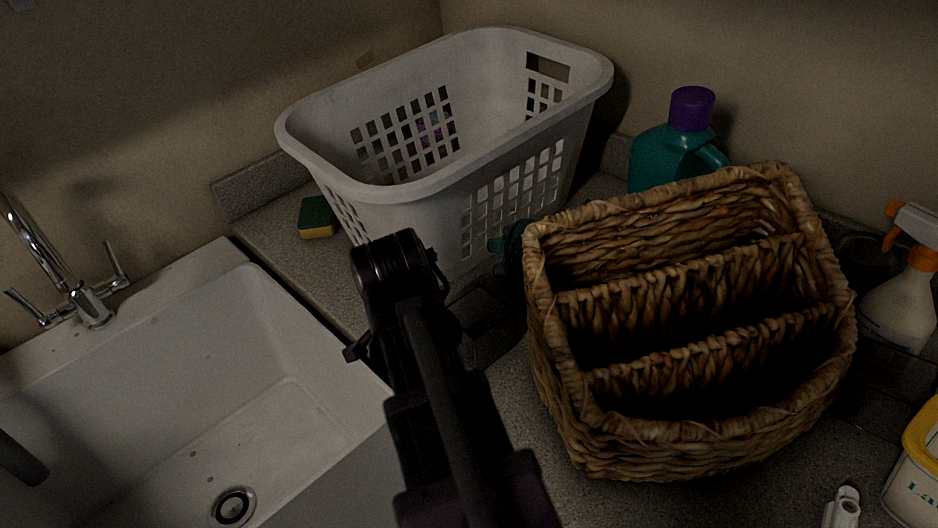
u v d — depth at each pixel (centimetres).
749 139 96.6
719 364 71.2
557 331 67.0
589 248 75.4
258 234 118.5
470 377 45.1
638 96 108.2
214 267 115.7
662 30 98.0
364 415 106.1
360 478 88.7
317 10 116.8
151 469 120.2
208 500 114.6
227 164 118.1
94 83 96.9
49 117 94.9
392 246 58.4
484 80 122.4
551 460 76.9
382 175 116.6
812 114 87.2
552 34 115.6
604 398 70.2
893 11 74.0
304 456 119.2
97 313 105.4
